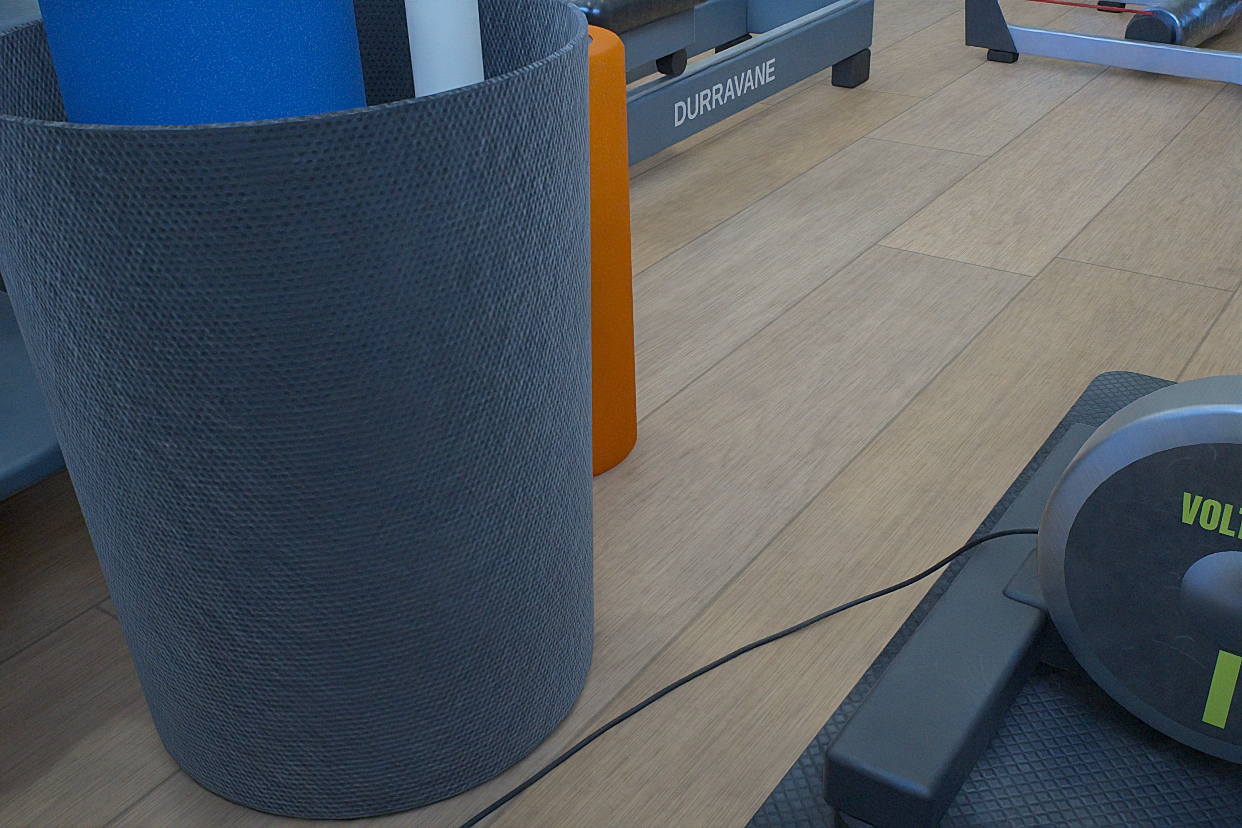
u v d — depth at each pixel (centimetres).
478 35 60.8
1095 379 111.4
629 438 103.0
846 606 84.6
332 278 54.3
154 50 57.4
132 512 62.2
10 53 66.7
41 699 81.0
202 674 66.7
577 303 66.2
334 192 52.4
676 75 155.5
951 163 164.2
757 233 145.6
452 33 59.6
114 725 78.7
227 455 58.2
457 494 62.5
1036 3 242.5
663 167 166.9
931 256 138.0
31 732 78.4
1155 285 129.4
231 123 50.3
